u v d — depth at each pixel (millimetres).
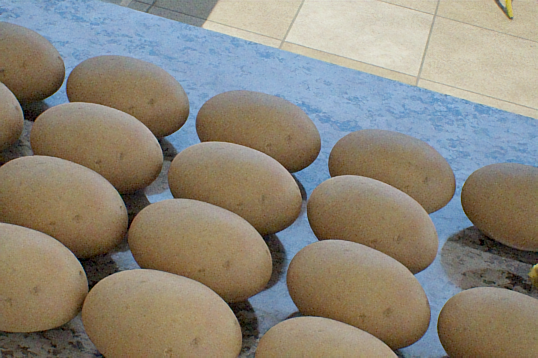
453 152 804
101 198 623
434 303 667
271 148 708
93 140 664
